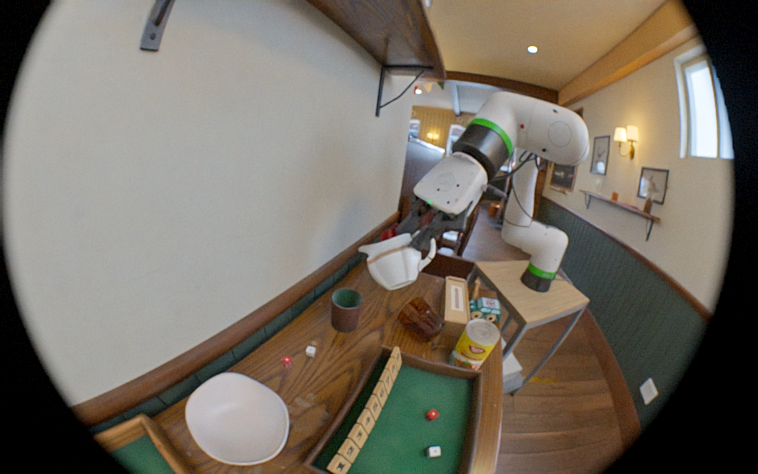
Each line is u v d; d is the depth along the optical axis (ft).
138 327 0.435
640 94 2.120
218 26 0.588
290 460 0.399
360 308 1.369
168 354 0.546
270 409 0.621
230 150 0.854
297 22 0.957
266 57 0.876
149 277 0.531
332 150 1.619
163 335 0.548
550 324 3.942
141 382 0.324
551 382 2.154
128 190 0.447
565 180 7.423
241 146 0.905
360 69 1.699
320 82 1.300
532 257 2.282
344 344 1.265
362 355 1.185
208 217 0.804
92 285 0.275
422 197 1.161
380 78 2.062
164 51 0.435
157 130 0.518
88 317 0.217
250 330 1.022
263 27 0.787
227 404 0.568
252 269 1.094
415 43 1.402
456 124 20.594
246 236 1.030
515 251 9.013
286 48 0.965
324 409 0.749
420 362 1.052
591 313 3.333
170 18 0.390
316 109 1.339
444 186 1.105
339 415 0.654
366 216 2.521
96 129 0.288
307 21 1.017
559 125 0.814
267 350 1.073
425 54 1.570
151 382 0.368
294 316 1.544
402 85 2.743
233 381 0.659
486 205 17.666
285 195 1.260
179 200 0.660
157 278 0.566
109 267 0.362
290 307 1.432
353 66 1.592
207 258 0.813
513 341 1.664
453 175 1.105
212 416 0.455
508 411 1.892
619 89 3.095
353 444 0.481
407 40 1.375
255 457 0.326
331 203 1.766
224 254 0.906
